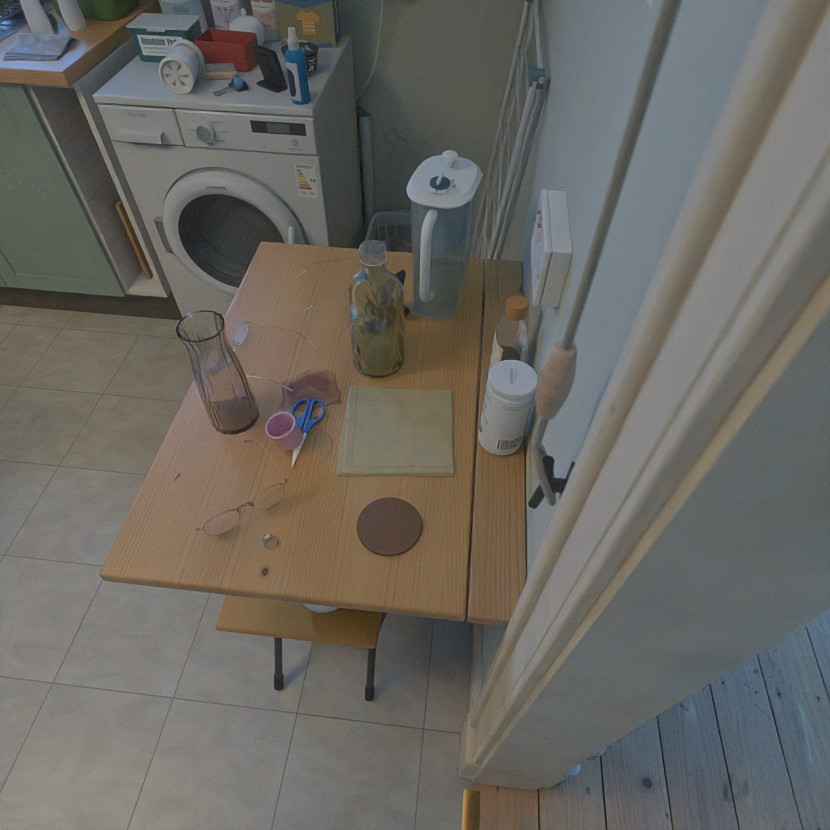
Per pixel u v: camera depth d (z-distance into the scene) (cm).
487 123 201.9
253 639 144.9
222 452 90.0
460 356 104.5
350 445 91.1
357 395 97.7
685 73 35.9
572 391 60.5
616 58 54.8
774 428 24.8
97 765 127.0
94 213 182.8
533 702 65.8
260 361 102.9
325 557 79.1
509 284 118.1
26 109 154.9
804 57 19.8
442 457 89.7
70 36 159.6
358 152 210.0
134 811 121.8
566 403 63.0
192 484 86.2
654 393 31.3
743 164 23.3
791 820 122.8
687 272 27.6
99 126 160.1
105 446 182.1
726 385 24.4
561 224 71.1
